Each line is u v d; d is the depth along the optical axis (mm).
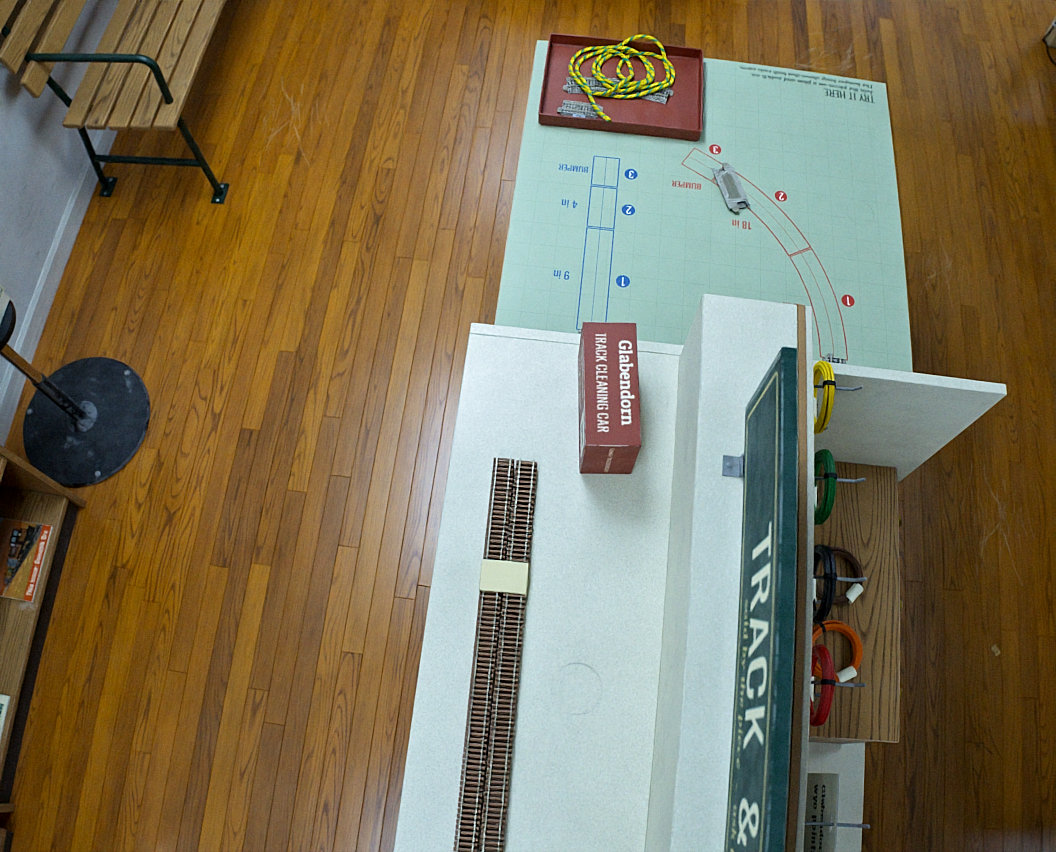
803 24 3069
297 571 2309
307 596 2286
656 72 1863
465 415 1210
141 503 2372
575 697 1072
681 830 850
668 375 1235
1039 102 2966
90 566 2302
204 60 2980
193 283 2634
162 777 2102
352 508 2376
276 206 2739
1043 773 2113
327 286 2631
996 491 2408
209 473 2408
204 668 2209
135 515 2359
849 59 3009
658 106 1827
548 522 1155
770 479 849
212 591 2285
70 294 2619
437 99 2905
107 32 2460
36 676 2184
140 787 2090
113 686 2184
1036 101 2967
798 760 876
